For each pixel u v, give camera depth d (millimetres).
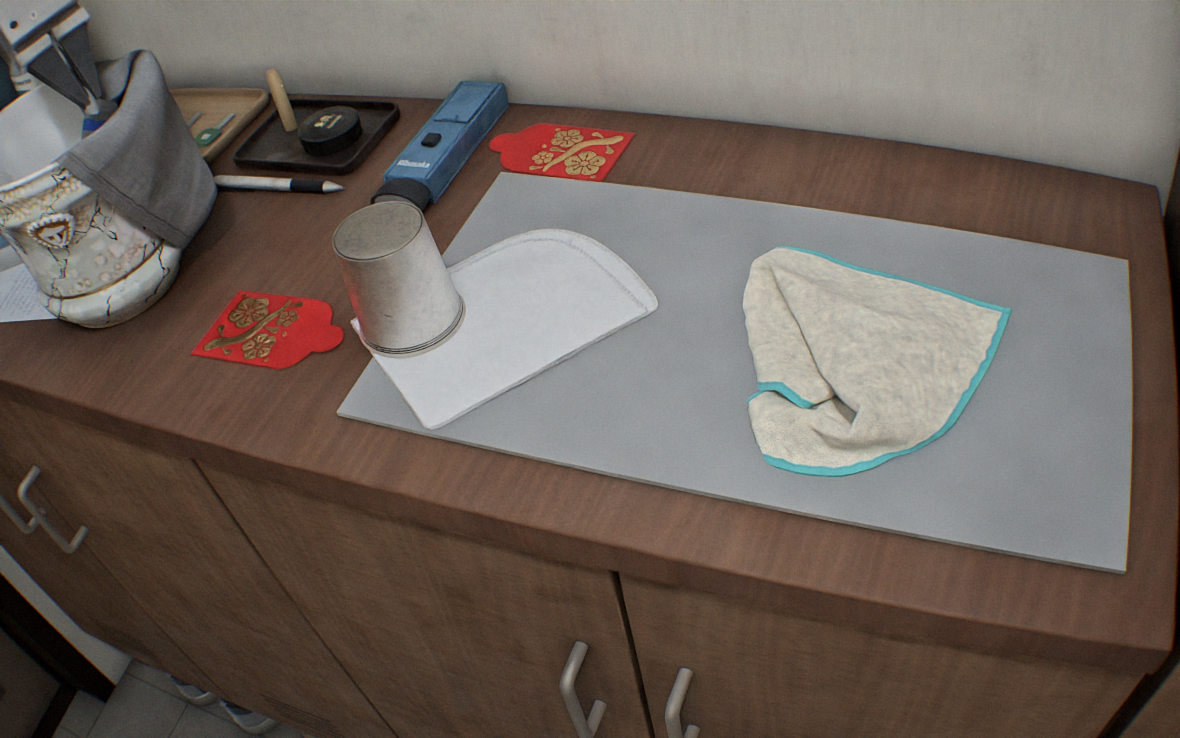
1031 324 599
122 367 705
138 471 758
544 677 754
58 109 726
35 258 671
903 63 708
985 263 642
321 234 777
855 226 686
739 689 648
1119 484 507
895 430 530
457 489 583
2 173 702
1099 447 526
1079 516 498
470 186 790
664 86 806
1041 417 548
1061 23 626
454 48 851
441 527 601
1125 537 483
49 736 1527
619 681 707
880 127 758
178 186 708
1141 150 671
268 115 931
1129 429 531
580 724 703
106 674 1574
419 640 792
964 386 568
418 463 601
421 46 862
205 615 997
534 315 661
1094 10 606
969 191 702
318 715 1137
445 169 784
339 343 683
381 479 596
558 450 587
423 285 625
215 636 1047
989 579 488
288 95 952
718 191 740
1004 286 625
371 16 854
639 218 724
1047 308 606
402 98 907
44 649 1430
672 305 657
